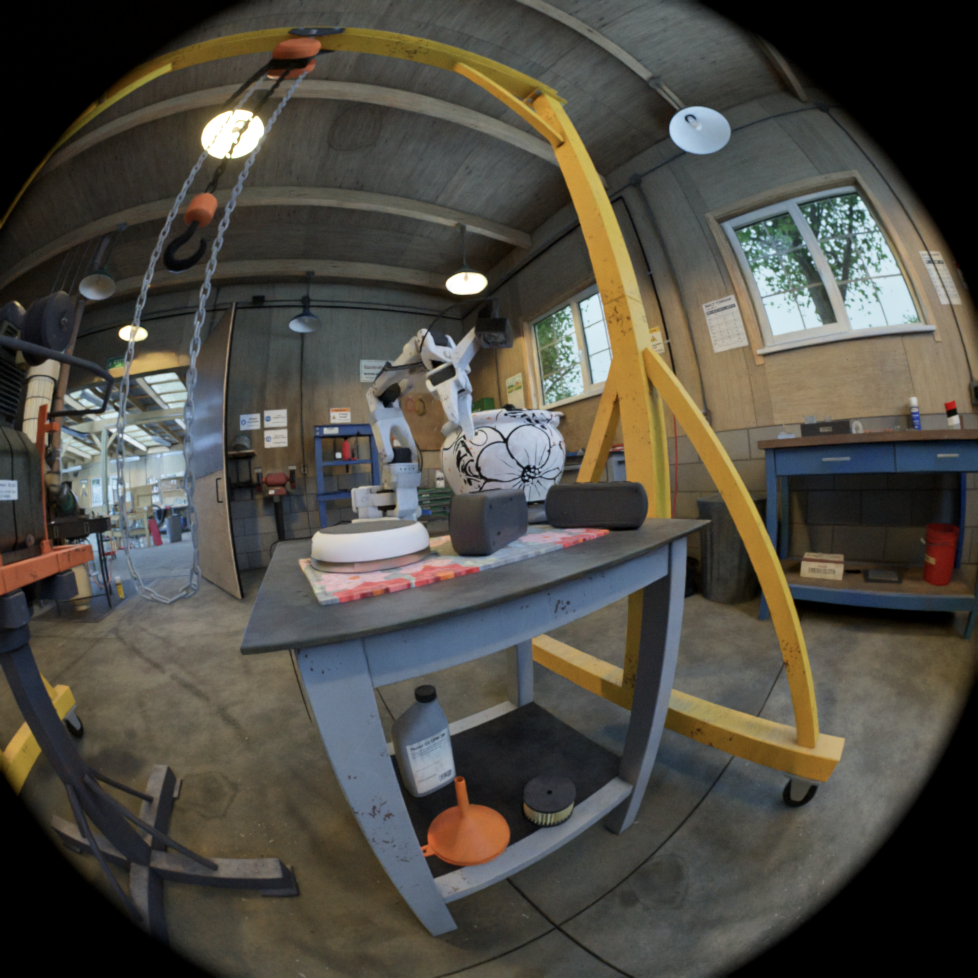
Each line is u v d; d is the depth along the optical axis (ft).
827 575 3.164
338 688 0.670
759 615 3.922
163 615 5.717
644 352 2.214
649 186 5.713
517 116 4.757
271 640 0.537
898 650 1.300
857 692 1.394
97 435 18.006
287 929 0.518
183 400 19.035
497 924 0.819
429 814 1.410
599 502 1.440
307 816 1.702
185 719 2.531
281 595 0.821
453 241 10.677
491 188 7.809
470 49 2.484
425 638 0.798
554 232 9.267
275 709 3.216
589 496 1.464
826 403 3.681
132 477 24.974
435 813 1.419
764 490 5.207
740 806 1.181
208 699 3.092
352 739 0.675
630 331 2.227
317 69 2.341
